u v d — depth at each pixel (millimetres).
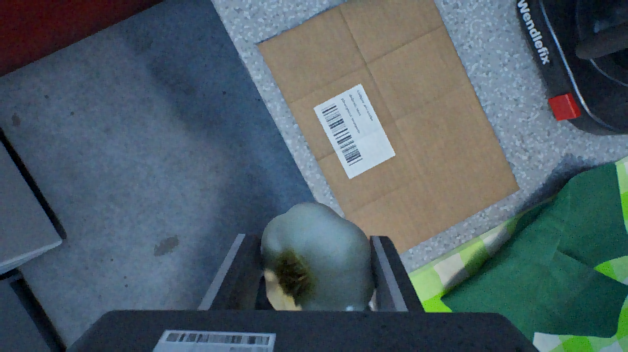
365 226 328
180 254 1212
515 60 336
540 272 331
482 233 343
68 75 1147
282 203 1233
